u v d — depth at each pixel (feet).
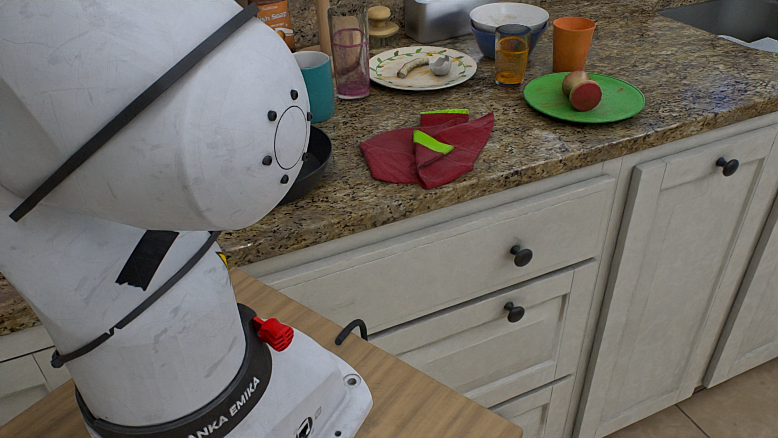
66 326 1.095
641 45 4.077
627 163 3.187
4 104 0.799
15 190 0.940
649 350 4.242
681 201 3.463
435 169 2.842
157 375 1.175
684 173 3.325
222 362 1.283
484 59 3.974
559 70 3.724
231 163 0.808
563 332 3.668
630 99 3.351
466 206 2.876
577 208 3.105
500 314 3.319
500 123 3.240
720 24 5.294
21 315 2.225
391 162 2.909
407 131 3.184
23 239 1.050
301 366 1.603
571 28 3.745
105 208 0.868
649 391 4.585
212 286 1.213
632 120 3.215
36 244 1.065
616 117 3.176
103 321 1.095
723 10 5.230
